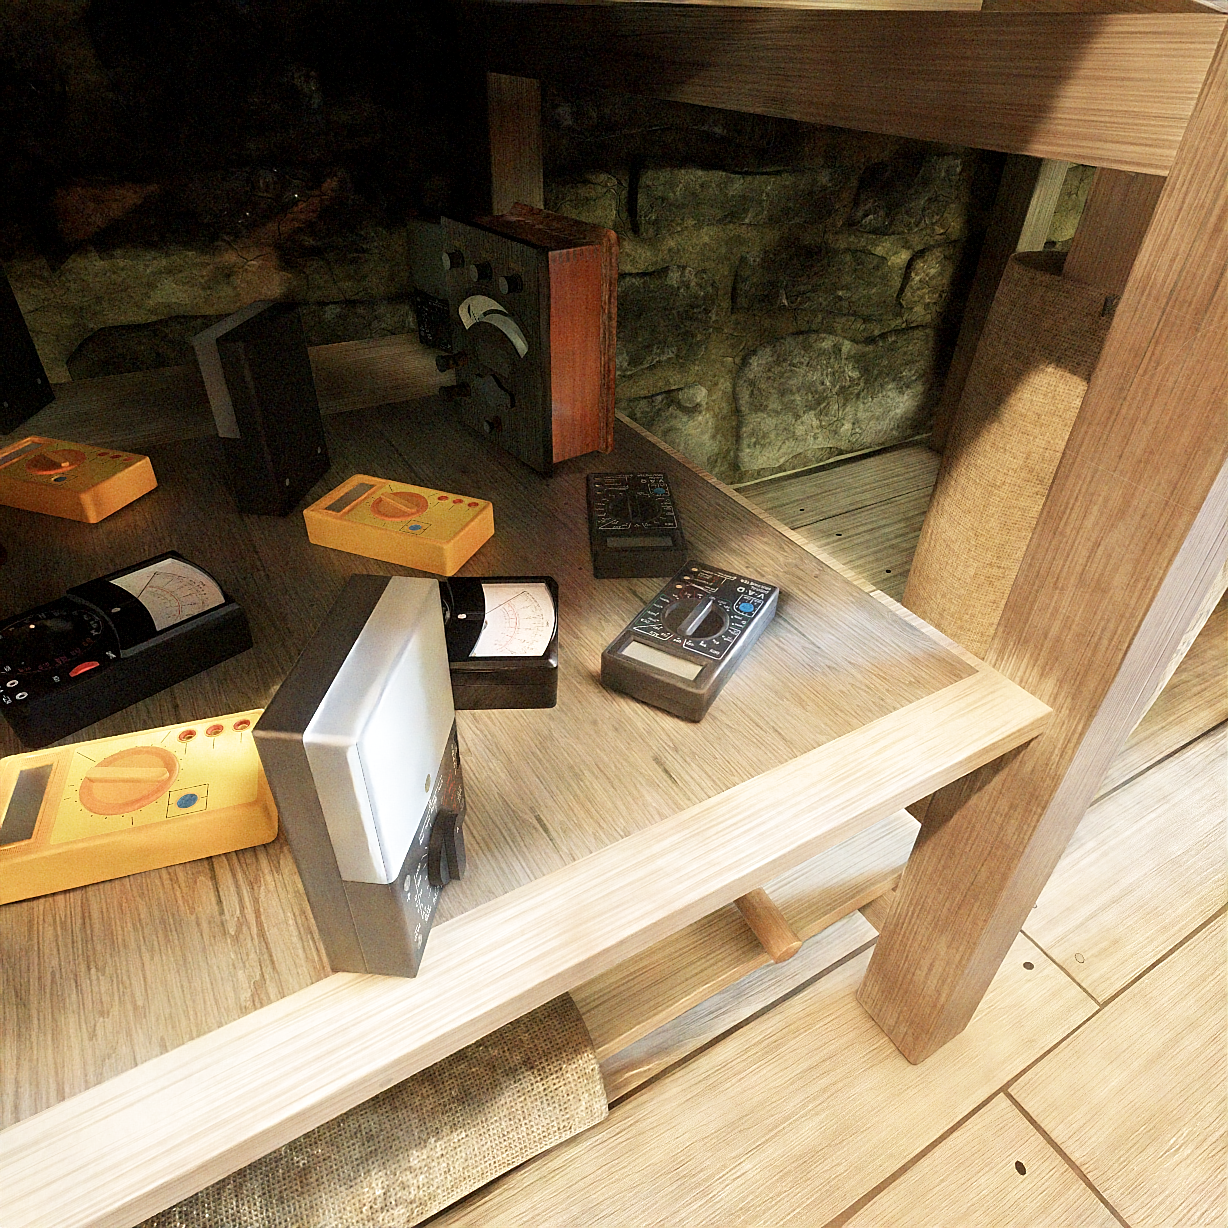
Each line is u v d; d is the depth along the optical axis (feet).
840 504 5.170
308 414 2.198
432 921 1.186
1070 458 1.436
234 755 1.330
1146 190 1.886
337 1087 1.014
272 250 3.253
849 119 1.657
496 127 3.053
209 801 1.252
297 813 0.923
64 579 1.882
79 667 1.478
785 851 1.320
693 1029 2.459
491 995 1.113
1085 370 2.001
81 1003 1.087
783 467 5.471
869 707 1.598
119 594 1.638
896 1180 2.159
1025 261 2.225
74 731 1.485
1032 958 2.674
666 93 2.126
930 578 2.490
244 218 3.119
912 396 5.696
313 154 3.165
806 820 1.371
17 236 2.828
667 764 1.462
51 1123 0.972
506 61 2.807
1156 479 1.320
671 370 4.584
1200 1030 2.499
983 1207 2.107
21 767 1.300
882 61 1.555
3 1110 0.980
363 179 3.259
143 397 2.769
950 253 5.158
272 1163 1.604
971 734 1.548
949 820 1.955
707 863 1.296
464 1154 1.620
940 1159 2.197
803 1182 2.143
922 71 1.490
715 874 1.279
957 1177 2.162
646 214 3.960
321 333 3.472
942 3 1.915
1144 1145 2.236
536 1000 1.152
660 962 1.994
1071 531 1.474
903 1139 2.231
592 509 2.051
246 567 1.942
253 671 1.639
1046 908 2.827
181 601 1.660
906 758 1.493
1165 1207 2.120
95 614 1.610
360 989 1.115
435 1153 1.621
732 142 4.006
